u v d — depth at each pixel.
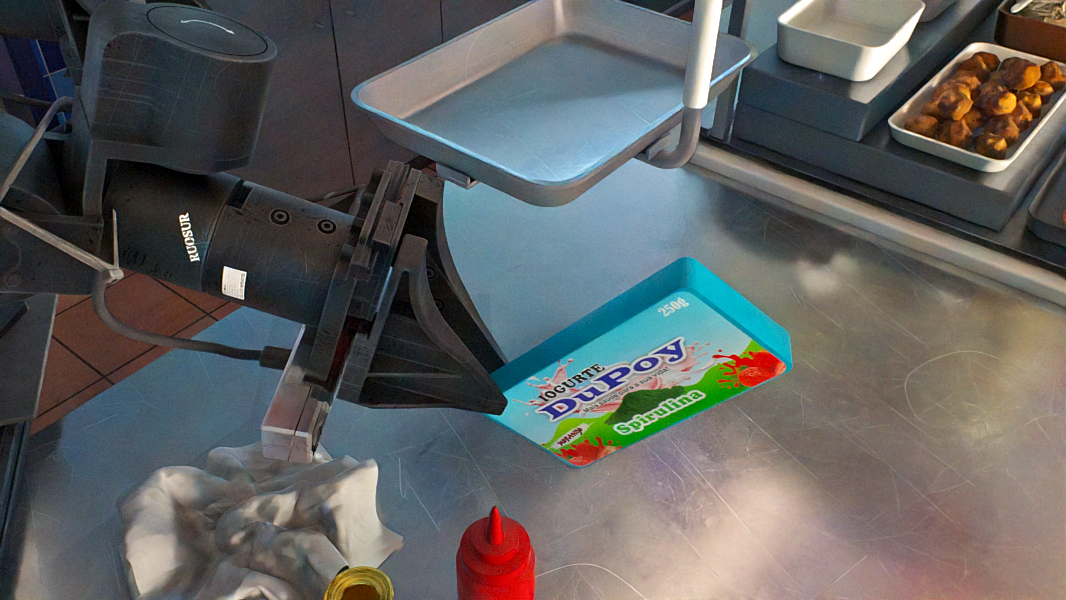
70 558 0.805
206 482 0.823
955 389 0.980
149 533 0.760
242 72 0.376
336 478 0.800
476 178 0.846
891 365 1.007
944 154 1.166
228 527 0.790
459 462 0.893
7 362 0.938
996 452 0.914
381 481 0.874
